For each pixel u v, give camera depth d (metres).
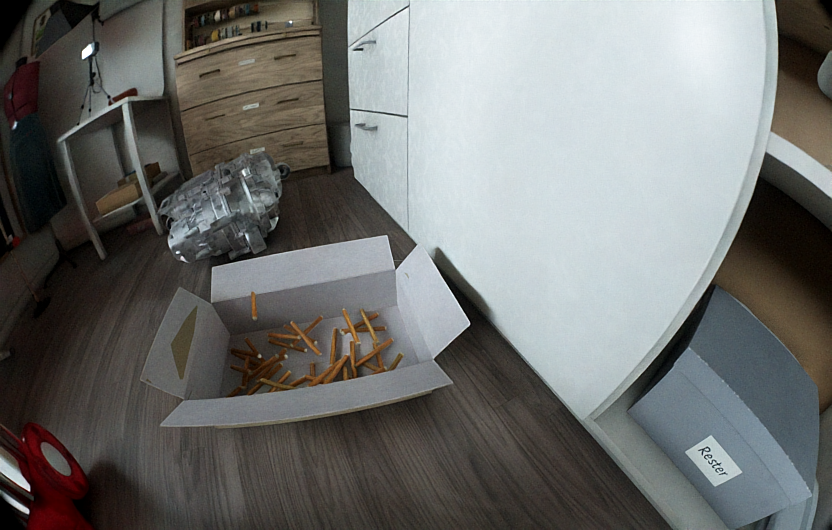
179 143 1.132
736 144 0.092
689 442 0.200
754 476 0.088
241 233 0.684
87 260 0.757
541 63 0.222
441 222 0.533
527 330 0.381
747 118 0.075
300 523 0.252
